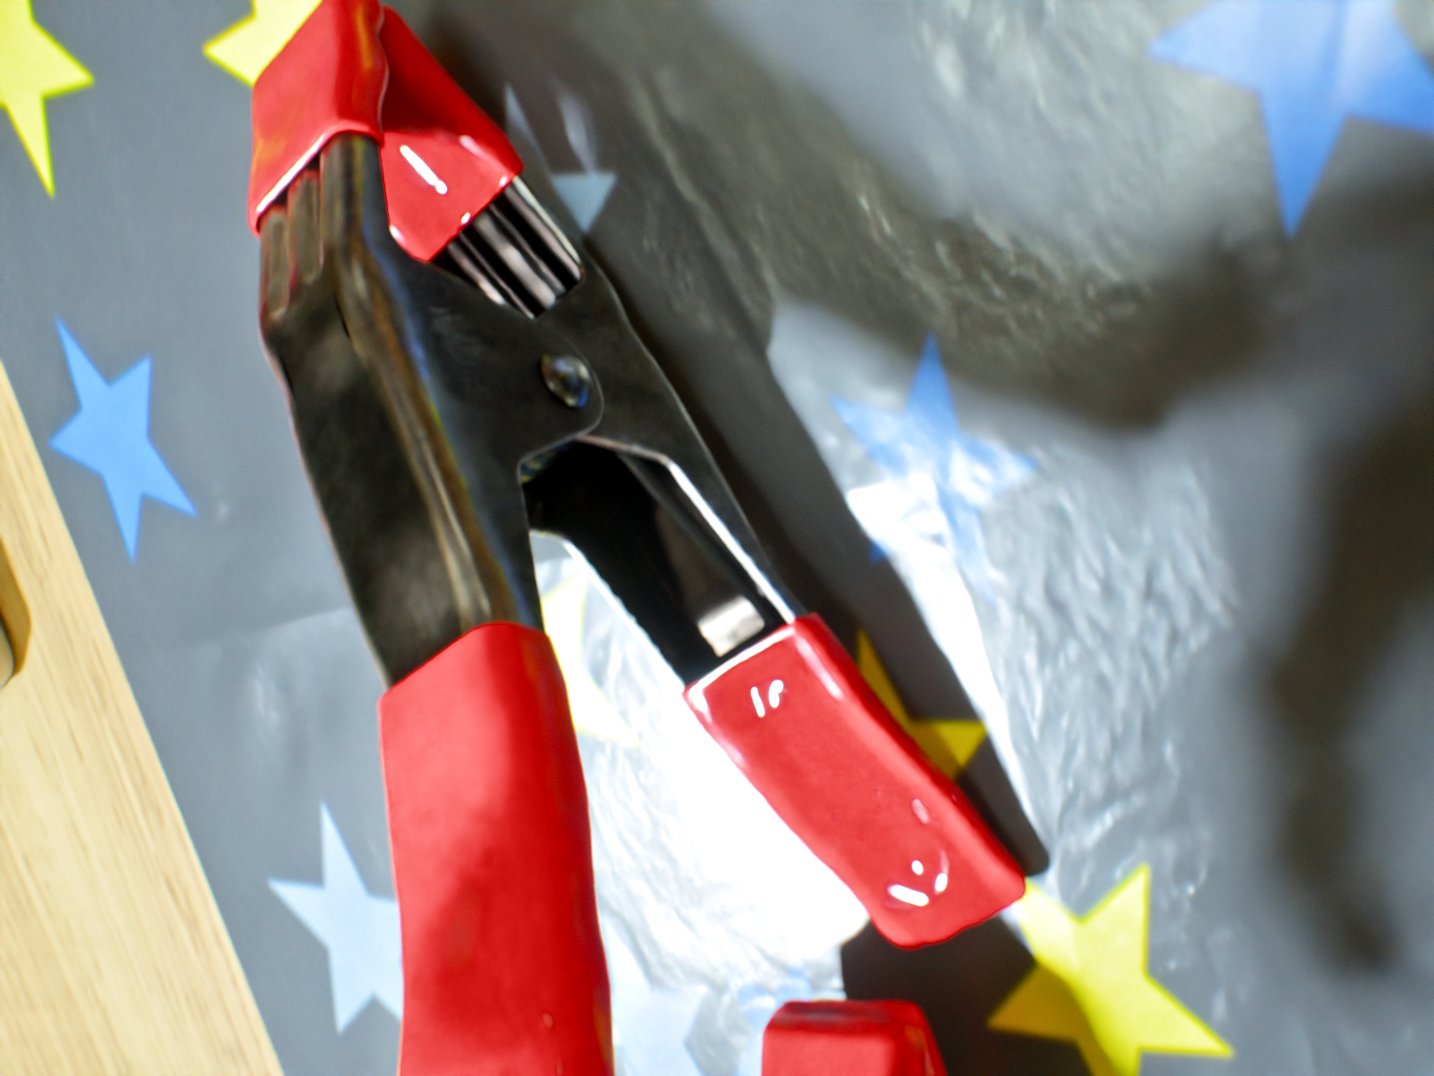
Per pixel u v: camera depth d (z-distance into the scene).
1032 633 0.215
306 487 0.269
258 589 0.282
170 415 0.280
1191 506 0.200
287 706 0.287
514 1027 0.141
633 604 0.227
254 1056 0.323
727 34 0.211
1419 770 0.196
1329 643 0.197
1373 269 0.182
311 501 0.270
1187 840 0.213
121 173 0.268
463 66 0.231
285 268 0.195
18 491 0.306
